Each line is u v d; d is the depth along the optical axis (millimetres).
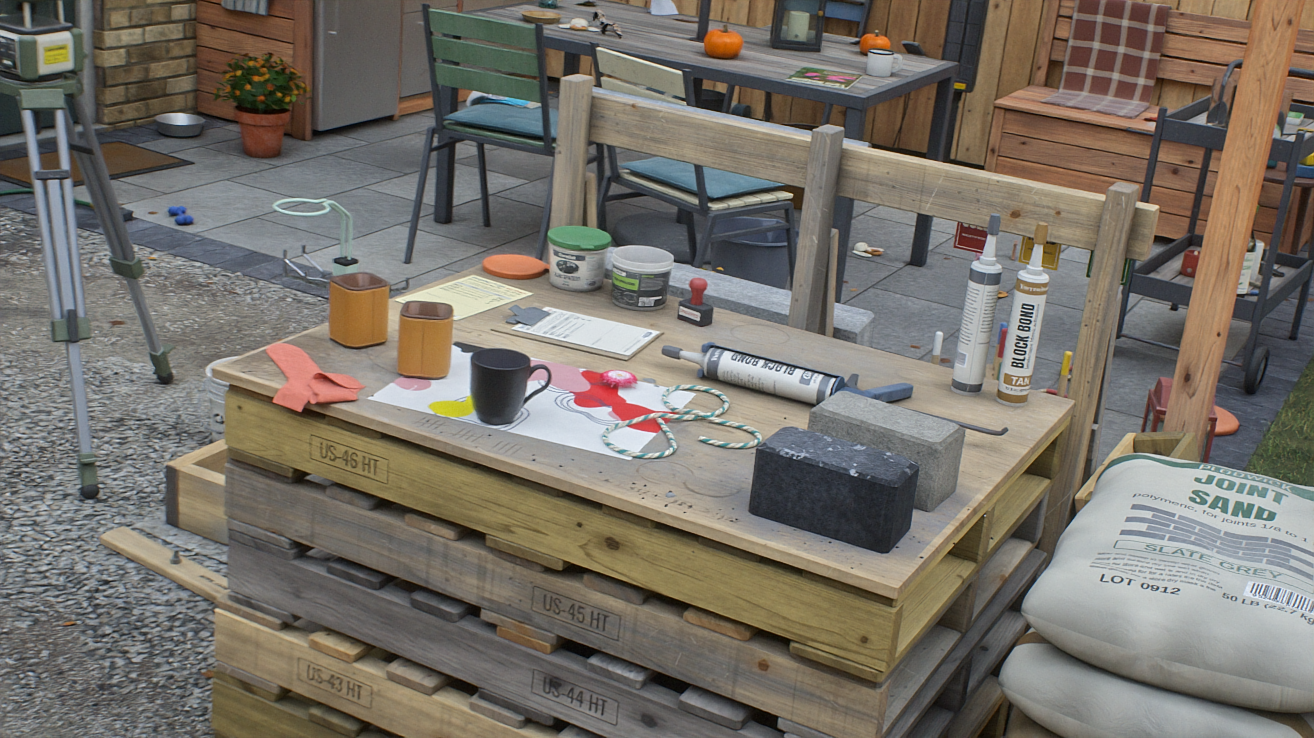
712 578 2245
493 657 2474
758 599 2219
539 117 5606
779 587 2198
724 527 2215
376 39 7283
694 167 4892
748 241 5591
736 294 3312
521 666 2452
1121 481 2450
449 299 2966
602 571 2330
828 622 2176
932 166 2937
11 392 4364
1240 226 3943
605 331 2874
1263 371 5284
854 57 5895
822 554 2169
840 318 3227
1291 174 5021
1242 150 3898
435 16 5356
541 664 2433
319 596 2613
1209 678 2064
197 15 7187
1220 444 4810
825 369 2818
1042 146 6909
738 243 5316
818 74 5497
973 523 2381
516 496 2369
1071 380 2851
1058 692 2149
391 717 2589
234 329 4924
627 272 2986
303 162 6762
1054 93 7226
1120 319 5401
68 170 3826
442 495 2433
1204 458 4356
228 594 2728
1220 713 2077
